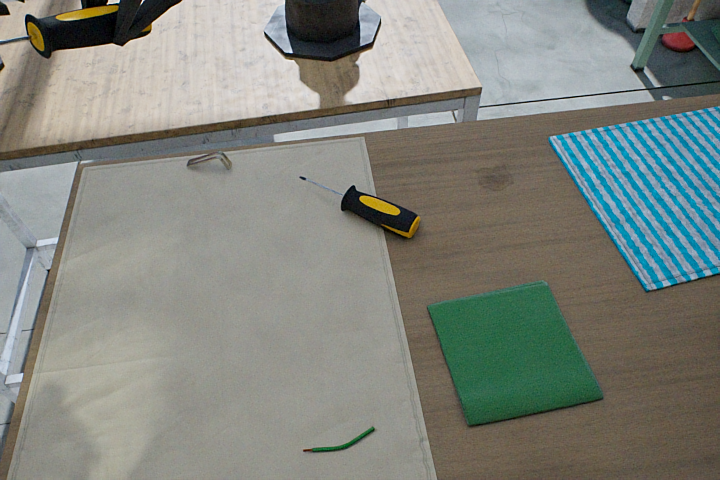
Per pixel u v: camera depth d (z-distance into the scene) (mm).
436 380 595
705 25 2146
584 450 546
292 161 808
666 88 2238
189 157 818
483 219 732
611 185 759
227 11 1075
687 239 699
